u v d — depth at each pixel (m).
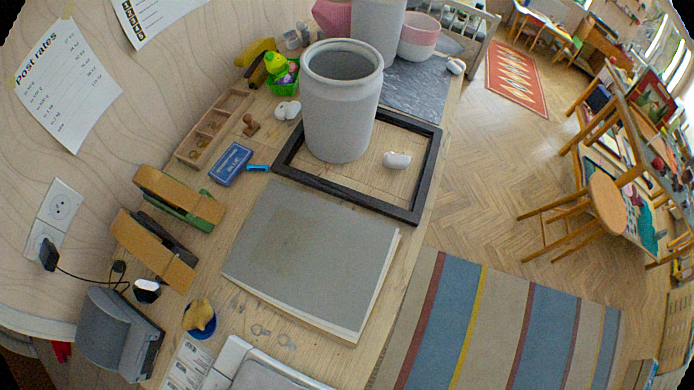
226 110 0.577
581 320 1.031
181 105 0.490
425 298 1.119
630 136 0.798
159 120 0.446
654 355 0.750
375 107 0.413
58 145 0.226
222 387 0.304
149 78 0.371
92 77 0.245
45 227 0.221
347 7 0.582
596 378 0.835
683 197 0.598
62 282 0.271
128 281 0.389
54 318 0.237
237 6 0.486
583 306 1.068
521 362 0.960
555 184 1.445
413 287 1.141
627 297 1.066
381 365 0.982
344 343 0.373
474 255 1.220
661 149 0.690
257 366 0.315
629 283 1.112
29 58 0.097
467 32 1.524
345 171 0.517
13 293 0.126
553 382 0.883
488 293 1.128
